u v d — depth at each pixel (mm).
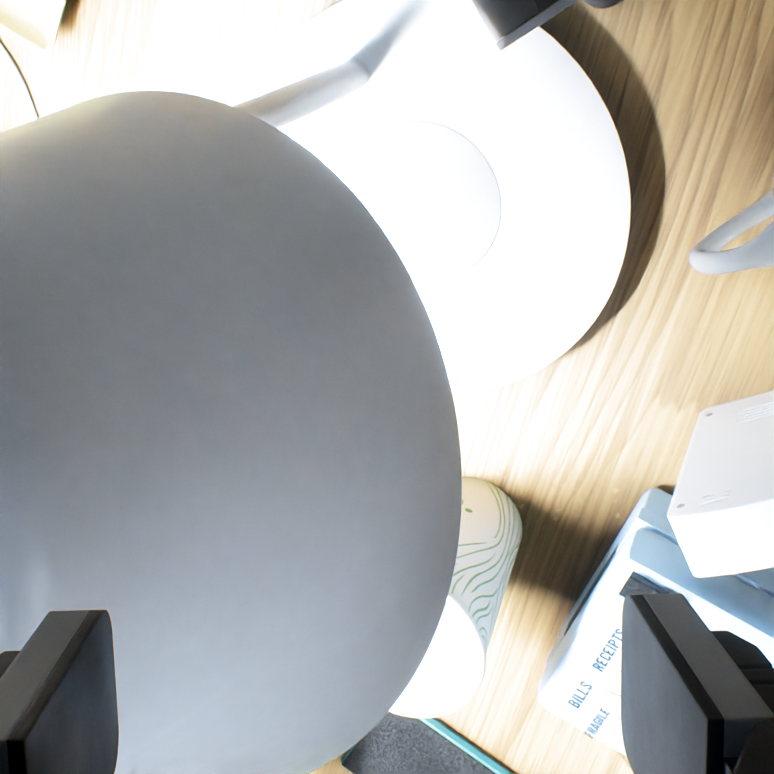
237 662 245
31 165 256
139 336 230
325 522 251
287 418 245
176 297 239
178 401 229
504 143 501
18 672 124
